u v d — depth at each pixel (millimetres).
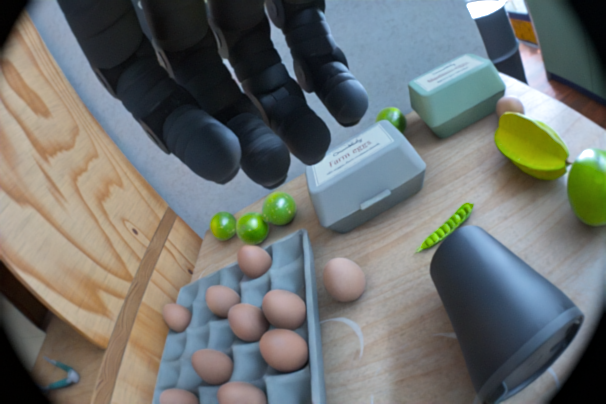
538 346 94
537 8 1053
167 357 347
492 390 106
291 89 91
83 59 449
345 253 365
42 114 365
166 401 232
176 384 319
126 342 351
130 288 420
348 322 284
